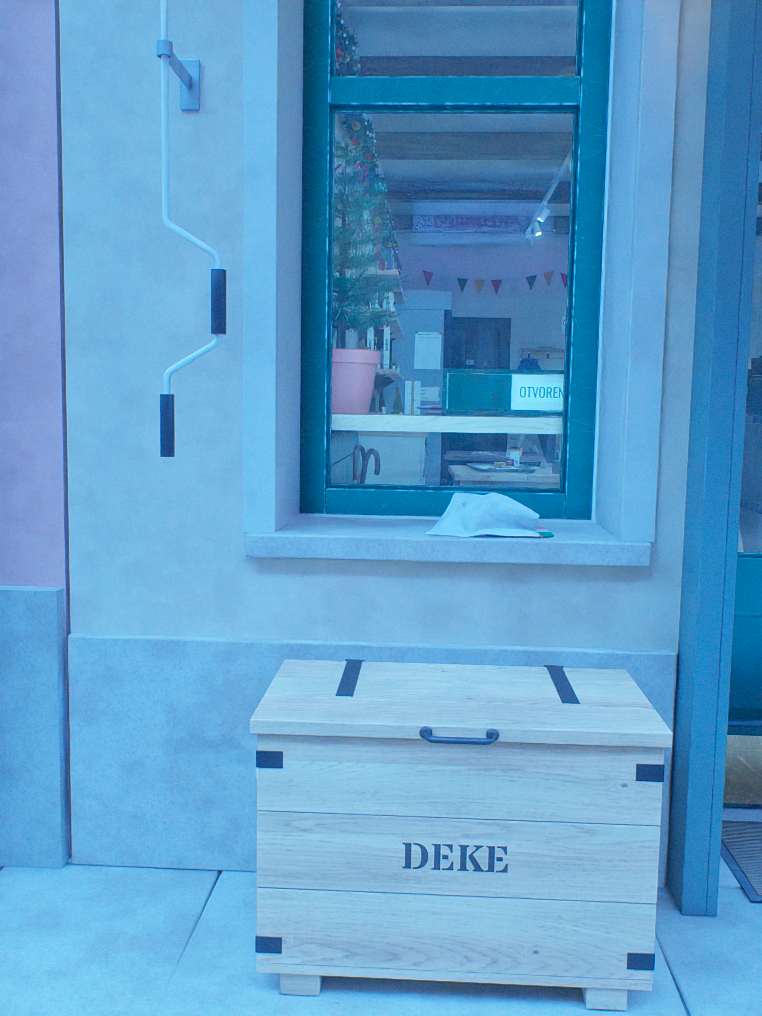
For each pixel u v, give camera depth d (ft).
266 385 6.619
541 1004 5.468
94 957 5.847
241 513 6.746
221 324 5.953
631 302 6.440
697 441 6.308
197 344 6.636
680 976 5.755
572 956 5.375
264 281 6.545
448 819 5.328
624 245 6.709
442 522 7.019
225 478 6.726
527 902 5.355
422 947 5.415
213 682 6.798
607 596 6.677
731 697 8.063
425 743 5.288
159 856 6.957
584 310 7.631
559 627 6.717
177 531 6.784
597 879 5.320
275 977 5.678
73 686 6.854
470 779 5.297
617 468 6.781
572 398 7.708
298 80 7.363
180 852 6.946
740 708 8.071
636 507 6.578
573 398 7.708
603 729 5.210
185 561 6.804
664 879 6.785
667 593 6.653
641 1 6.325
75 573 6.854
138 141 6.511
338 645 6.724
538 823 5.304
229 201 6.523
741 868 7.059
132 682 6.829
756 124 5.893
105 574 6.844
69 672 6.846
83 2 6.433
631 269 6.459
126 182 6.544
